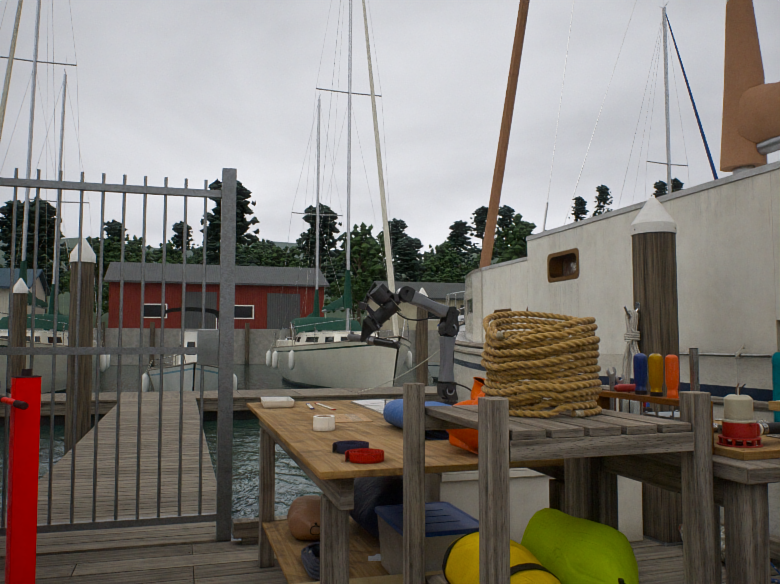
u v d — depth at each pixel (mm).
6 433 3557
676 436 1364
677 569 3304
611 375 1786
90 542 3742
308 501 3096
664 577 3190
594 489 1832
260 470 3380
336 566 1879
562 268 6248
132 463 6169
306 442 2200
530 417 1478
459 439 1975
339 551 1884
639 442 1338
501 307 8840
